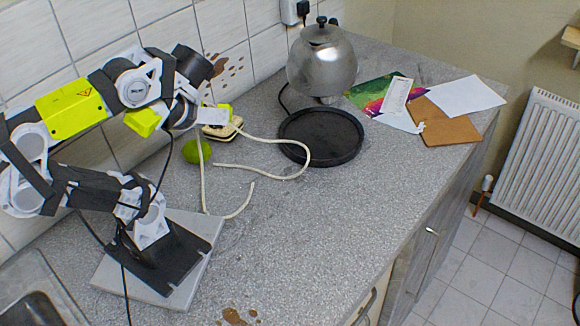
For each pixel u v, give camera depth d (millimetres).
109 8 688
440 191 805
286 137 919
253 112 1032
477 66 1486
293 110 1027
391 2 1547
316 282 665
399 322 1335
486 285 1576
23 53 594
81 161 784
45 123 425
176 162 909
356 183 826
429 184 810
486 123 949
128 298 656
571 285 1514
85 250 736
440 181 814
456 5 1397
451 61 1556
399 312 1189
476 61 1477
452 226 1285
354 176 841
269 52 1105
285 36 1127
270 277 677
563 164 1343
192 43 884
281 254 711
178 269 671
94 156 806
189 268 672
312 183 834
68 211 804
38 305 688
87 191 502
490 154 1677
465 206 1352
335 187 822
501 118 1540
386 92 1061
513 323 1433
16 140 402
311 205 791
